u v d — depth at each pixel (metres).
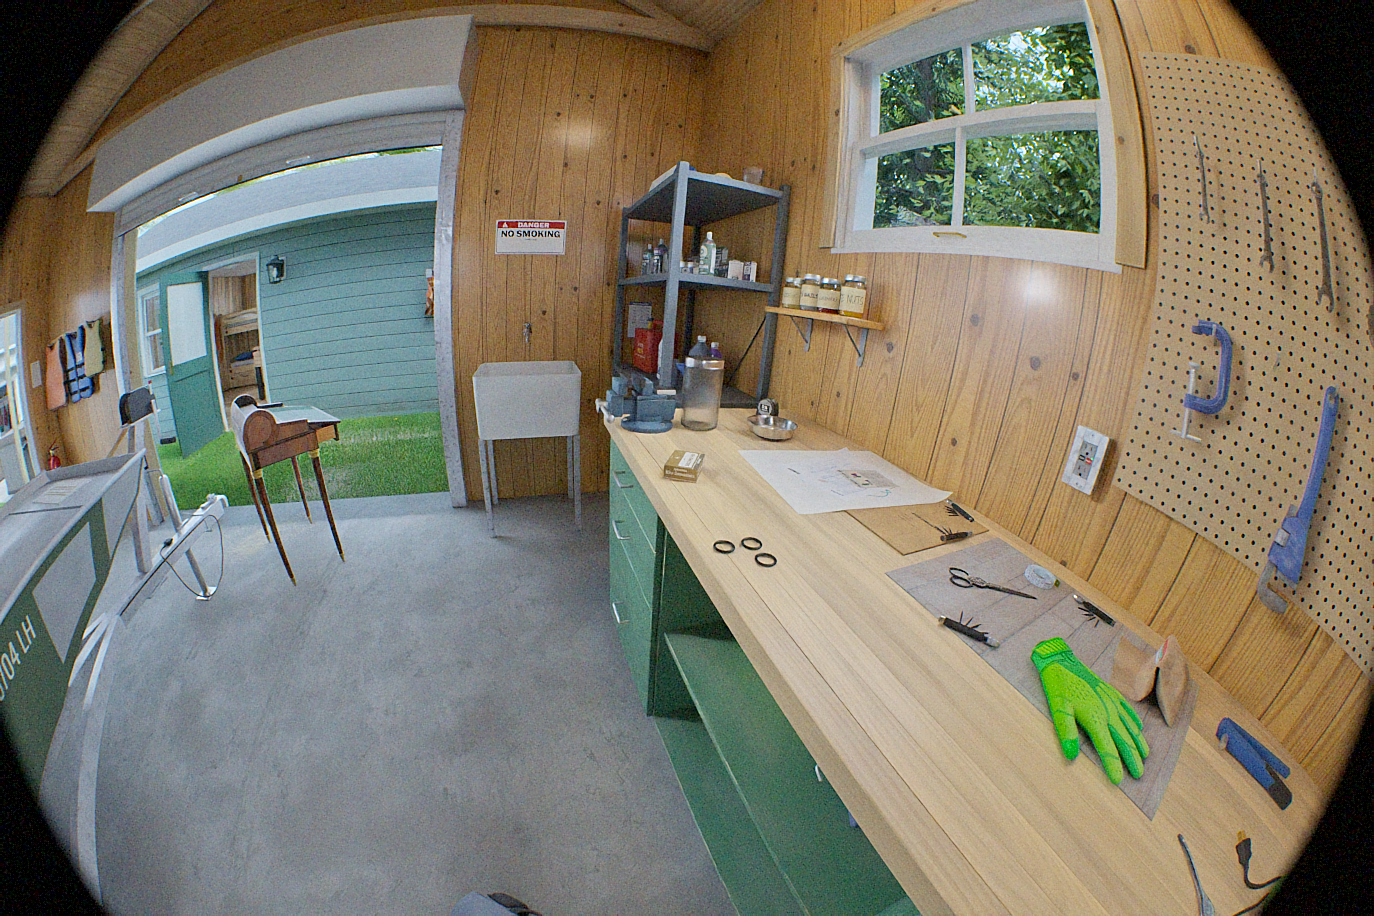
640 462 0.949
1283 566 0.159
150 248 1.819
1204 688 0.272
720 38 1.675
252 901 0.315
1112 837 0.166
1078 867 0.157
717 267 1.817
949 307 0.864
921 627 0.493
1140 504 0.476
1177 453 0.388
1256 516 0.235
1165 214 0.308
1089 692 0.314
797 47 1.123
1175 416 0.386
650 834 0.903
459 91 1.330
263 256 2.763
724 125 1.781
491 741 1.107
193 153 0.753
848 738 0.343
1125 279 0.443
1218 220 0.209
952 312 0.859
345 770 0.850
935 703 0.375
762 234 1.615
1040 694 0.361
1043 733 0.311
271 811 0.603
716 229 2.011
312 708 0.999
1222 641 0.279
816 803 0.616
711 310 2.159
